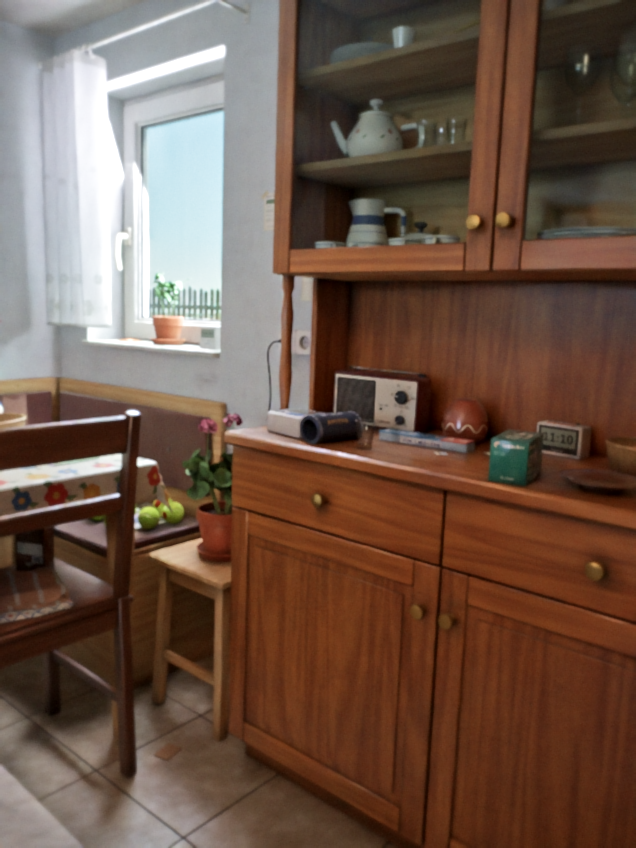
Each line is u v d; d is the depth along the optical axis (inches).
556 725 47.37
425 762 54.52
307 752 63.09
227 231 86.83
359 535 56.68
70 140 95.72
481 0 50.94
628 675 43.97
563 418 61.21
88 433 59.40
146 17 92.99
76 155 95.06
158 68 93.12
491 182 51.62
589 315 58.98
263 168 82.02
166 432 94.75
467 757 52.13
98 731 75.29
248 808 64.42
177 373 95.58
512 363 63.77
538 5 48.31
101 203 97.66
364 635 57.42
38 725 76.10
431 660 53.29
